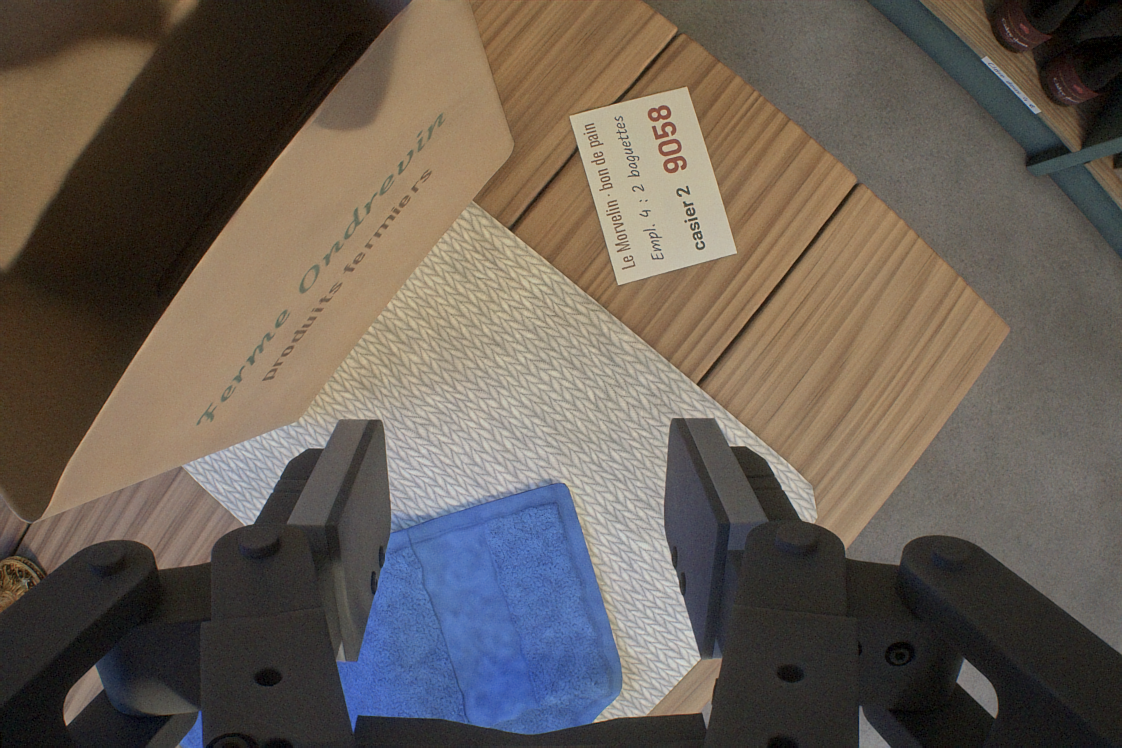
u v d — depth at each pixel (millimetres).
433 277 461
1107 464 1353
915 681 87
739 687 63
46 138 279
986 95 1281
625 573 467
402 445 466
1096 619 1368
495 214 462
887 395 463
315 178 235
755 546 93
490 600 465
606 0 455
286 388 390
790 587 84
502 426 464
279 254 254
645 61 456
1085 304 1340
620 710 471
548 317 461
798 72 1331
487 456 465
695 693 473
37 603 75
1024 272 1340
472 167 404
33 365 284
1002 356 1348
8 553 478
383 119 248
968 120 1329
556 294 460
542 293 460
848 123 1334
